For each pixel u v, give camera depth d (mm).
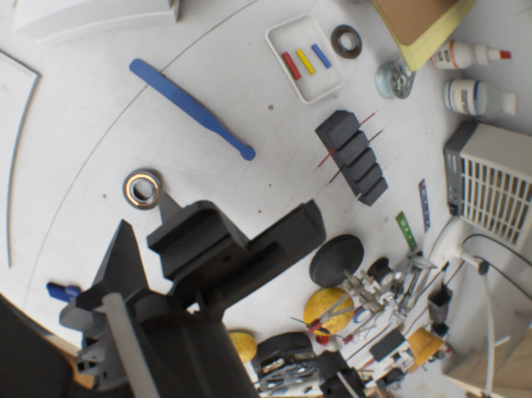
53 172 124
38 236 134
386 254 287
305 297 265
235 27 129
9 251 121
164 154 152
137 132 139
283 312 265
